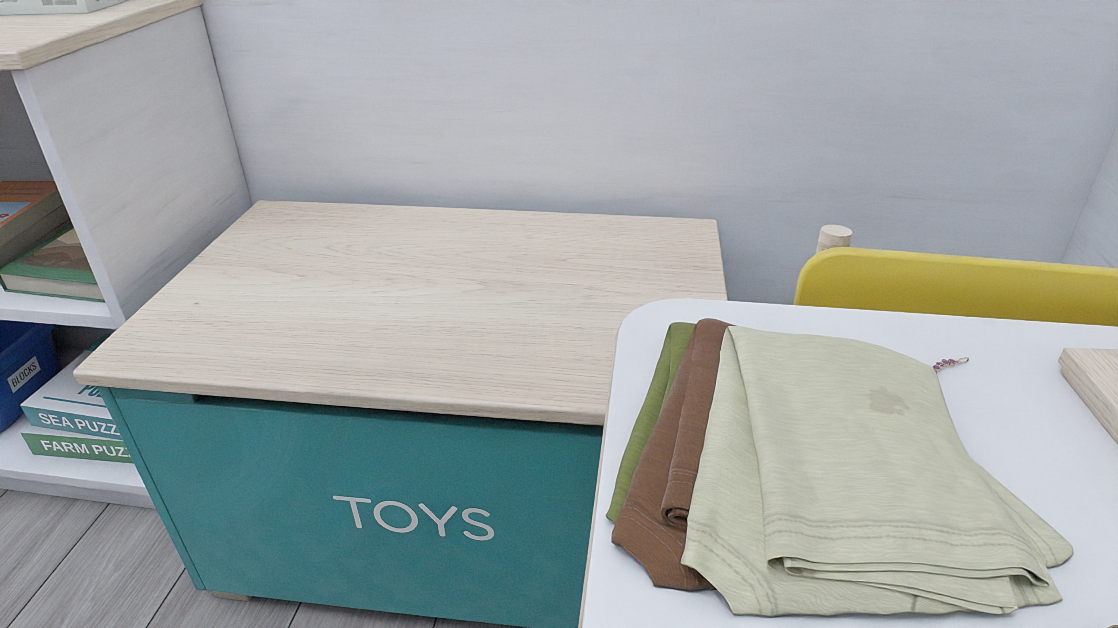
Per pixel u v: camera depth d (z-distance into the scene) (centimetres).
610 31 83.8
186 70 86.5
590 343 69.9
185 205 88.3
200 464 73.7
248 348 69.5
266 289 78.8
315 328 72.3
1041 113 82.1
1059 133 83.0
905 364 40.9
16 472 99.2
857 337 48.1
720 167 91.2
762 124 87.4
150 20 78.6
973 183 87.8
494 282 79.6
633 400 42.9
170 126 84.4
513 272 81.4
